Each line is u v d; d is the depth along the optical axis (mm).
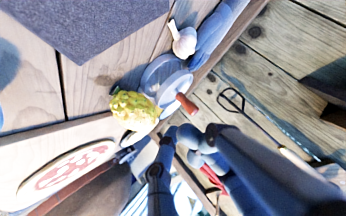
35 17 79
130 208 3595
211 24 210
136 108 173
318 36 250
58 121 164
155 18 144
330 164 276
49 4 79
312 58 262
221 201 503
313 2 243
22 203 242
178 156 624
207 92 433
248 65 336
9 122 120
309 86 262
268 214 59
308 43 260
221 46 340
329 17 237
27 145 140
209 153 82
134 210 3258
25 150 144
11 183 172
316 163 299
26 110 123
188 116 515
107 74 161
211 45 265
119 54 151
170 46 212
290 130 318
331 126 272
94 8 96
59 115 157
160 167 80
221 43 338
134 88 234
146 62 200
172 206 59
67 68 120
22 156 148
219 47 344
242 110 329
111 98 207
